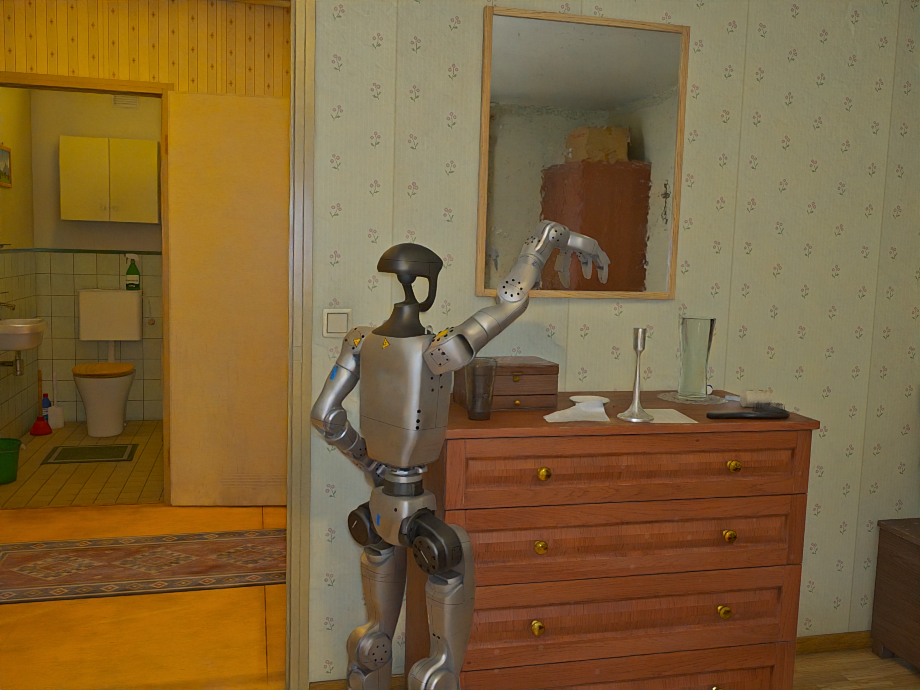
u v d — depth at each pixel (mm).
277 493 4207
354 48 2265
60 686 2477
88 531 3785
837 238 2684
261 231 4059
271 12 4088
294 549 2365
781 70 2572
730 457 2146
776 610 2233
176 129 3969
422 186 2350
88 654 2672
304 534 2367
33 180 5774
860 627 2874
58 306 5894
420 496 1870
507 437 1994
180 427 4123
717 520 2161
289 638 2420
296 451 2336
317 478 2371
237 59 4075
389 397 1818
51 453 5098
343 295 2331
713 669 2199
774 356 2677
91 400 5485
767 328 2660
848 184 2671
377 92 2292
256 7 4069
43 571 3307
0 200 5044
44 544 3596
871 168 2685
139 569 3356
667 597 2151
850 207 2682
